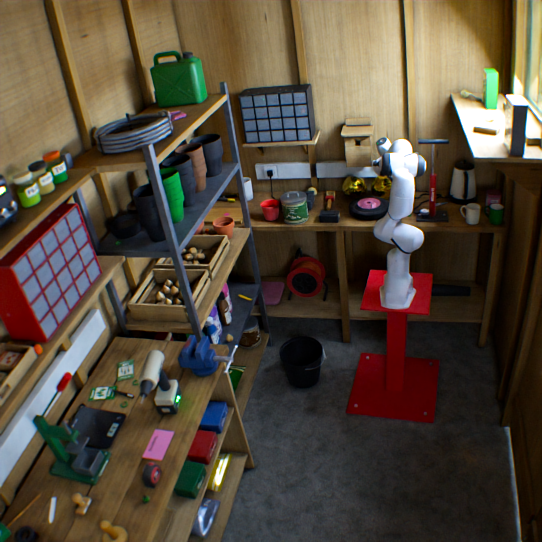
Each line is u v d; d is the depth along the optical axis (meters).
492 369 2.906
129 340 2.181
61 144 1.855
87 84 1.990
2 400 1.305
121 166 1.759
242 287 3.075
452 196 2.845
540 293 2.016
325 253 3.491
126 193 2.363
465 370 2.938
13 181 1.605
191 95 2.295
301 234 3.458
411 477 2.391
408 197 2.203
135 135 1.826
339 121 2.934
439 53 2.563
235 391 2.904
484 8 2.358
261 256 3.638
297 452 2.628
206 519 2.159
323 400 2.915
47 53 1.715
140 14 2.365
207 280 2.388
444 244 3.256
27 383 1.374
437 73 2.632
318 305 3.316
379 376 2.994
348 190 2.960
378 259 3.439
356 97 2.824
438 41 2.526
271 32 2.700
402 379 2.806
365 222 2.777
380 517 2.232
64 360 1.844
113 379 1.982
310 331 3.445
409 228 2.262
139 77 2.394
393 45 2.598
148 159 1.718
